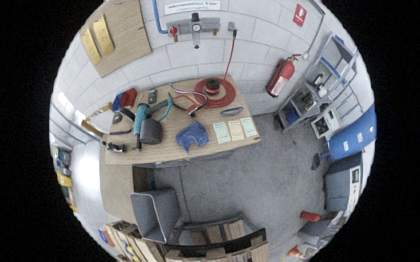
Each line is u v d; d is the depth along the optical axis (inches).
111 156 16.51
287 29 14.18
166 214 24.15
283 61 23.99
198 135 18.45
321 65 24.40
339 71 22.67
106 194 20.24
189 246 14.23
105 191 20.82
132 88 23.72
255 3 9.01
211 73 29.30
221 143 19.93
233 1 9.30
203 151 19.07
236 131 21.22
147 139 15.91
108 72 14.72
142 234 13.43
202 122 21.98
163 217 21.32
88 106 18.50
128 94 24.92
